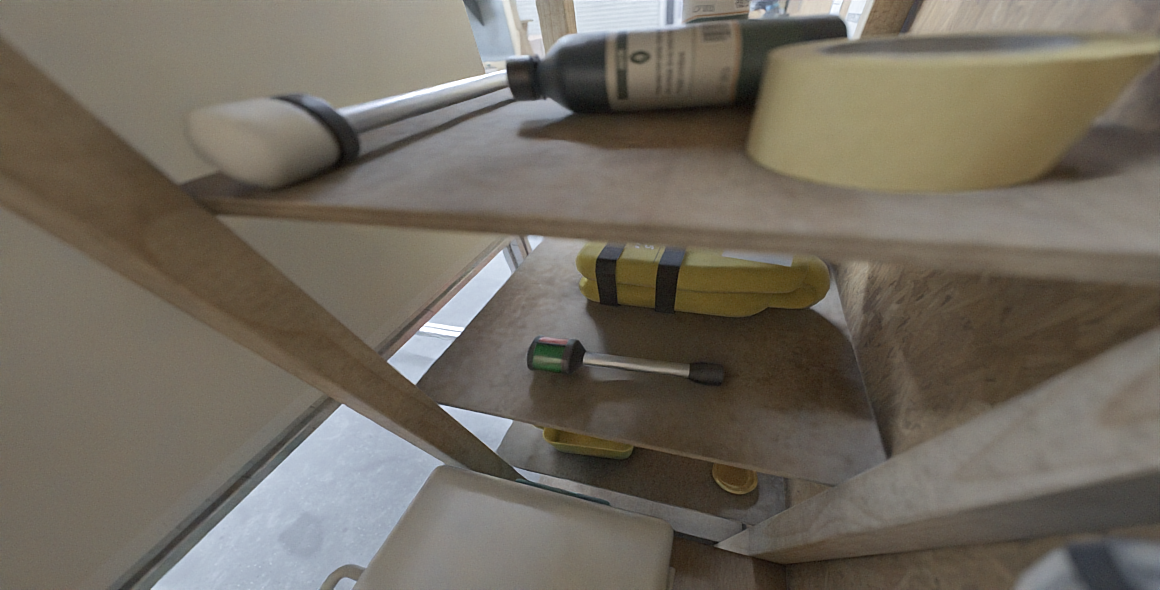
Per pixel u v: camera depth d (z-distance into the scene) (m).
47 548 0.240
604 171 0.181
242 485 0.360
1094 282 0.189
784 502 0.594
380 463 1.106
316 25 0.329
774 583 0.509
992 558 0.217
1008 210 0.123
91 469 0.252
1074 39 0.128
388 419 0.356
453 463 0.505
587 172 0.181
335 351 0.286
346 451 1.146
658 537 0.339
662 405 0.391
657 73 0.232
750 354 0.438
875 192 0.141
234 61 0.281
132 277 0.199
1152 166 0.142
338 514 0.997
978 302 0.265
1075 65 0.102
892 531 0.242
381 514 0.989
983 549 0.224
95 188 0.162
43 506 0.235
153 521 0.293
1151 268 0.104
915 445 0.304
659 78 0.234
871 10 0.463
